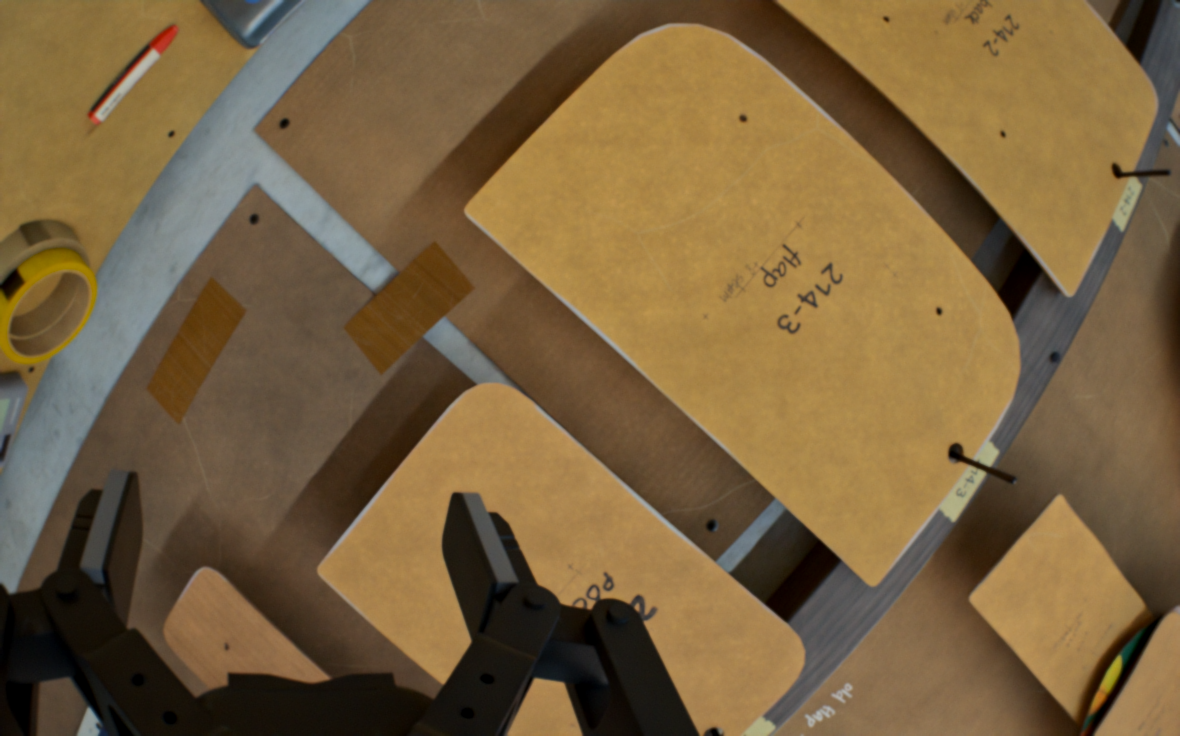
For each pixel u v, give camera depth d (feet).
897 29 1.237
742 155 1.241
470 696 0.326
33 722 0.248
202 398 1.428
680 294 1.245
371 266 1.444
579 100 1.241
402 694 0.333
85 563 0.314
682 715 0.374
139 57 1.020
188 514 1.432
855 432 1.246
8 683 0.251
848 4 1.238
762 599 1.445
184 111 1.293
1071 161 1.237
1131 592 1.251
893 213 1.241
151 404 1.430
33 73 0.799
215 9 1.066
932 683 1.427
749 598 1.250
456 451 1.248
